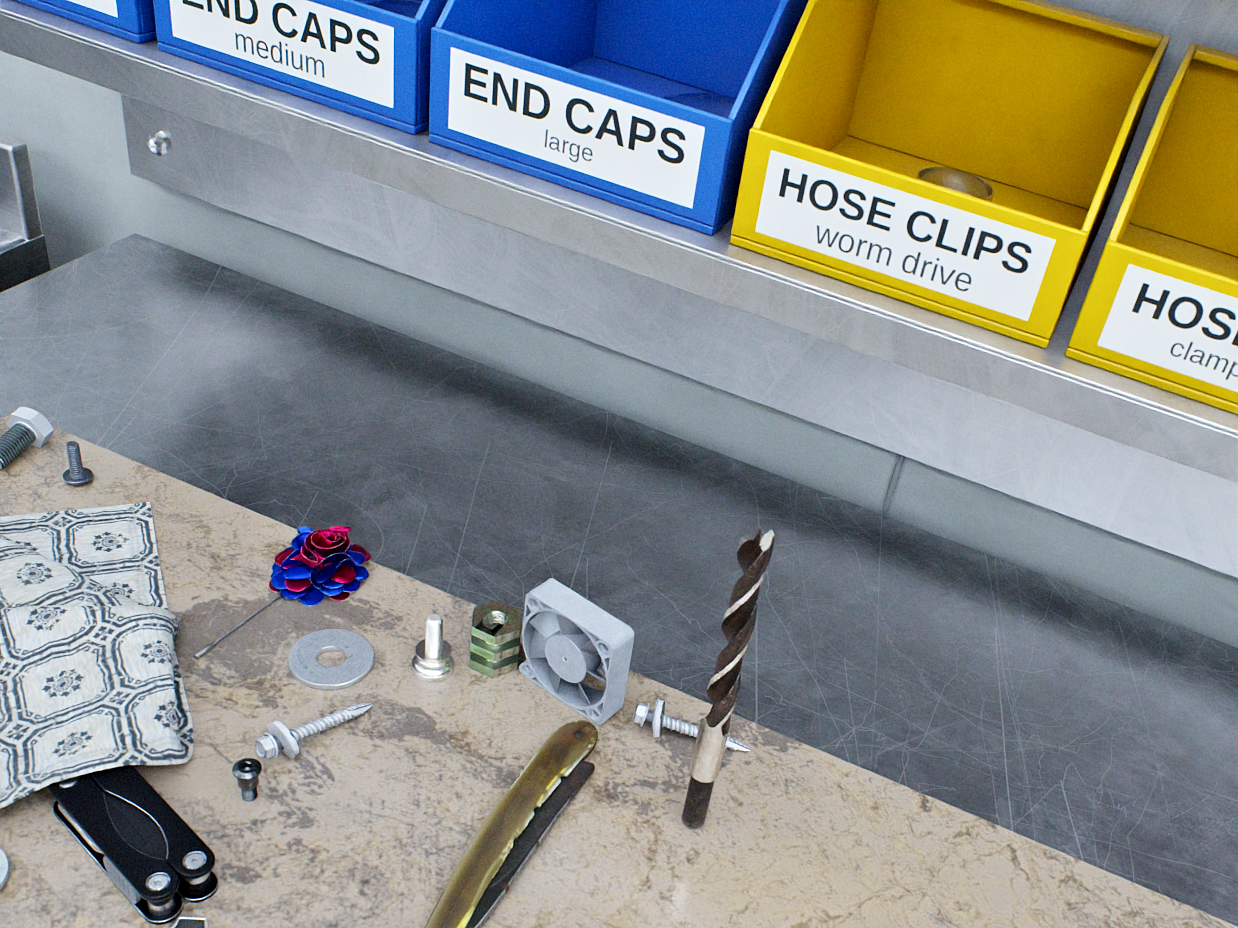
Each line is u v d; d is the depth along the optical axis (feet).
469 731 1.809
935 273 1.563
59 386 2.289
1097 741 2.021
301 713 1.782
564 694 1.892
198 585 1.947
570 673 1.845
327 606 1.959
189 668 1.812
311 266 2.739
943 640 2.153
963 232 1.523
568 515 2.247
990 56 1.867
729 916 1.638
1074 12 1.783
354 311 2.760
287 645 1.880
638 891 1.644
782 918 1.650
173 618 1.826
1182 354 1.499
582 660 1.815
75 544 1.966
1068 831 1.859
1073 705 2.079
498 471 2.314
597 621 1.791
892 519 2.409
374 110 1.752
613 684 1.817
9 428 2.167
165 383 2.352
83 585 1.854
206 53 1.805
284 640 1.887
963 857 1.783
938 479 2.423
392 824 1.661
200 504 2.097
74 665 1.724
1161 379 1.527
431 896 1.586
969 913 1.708
